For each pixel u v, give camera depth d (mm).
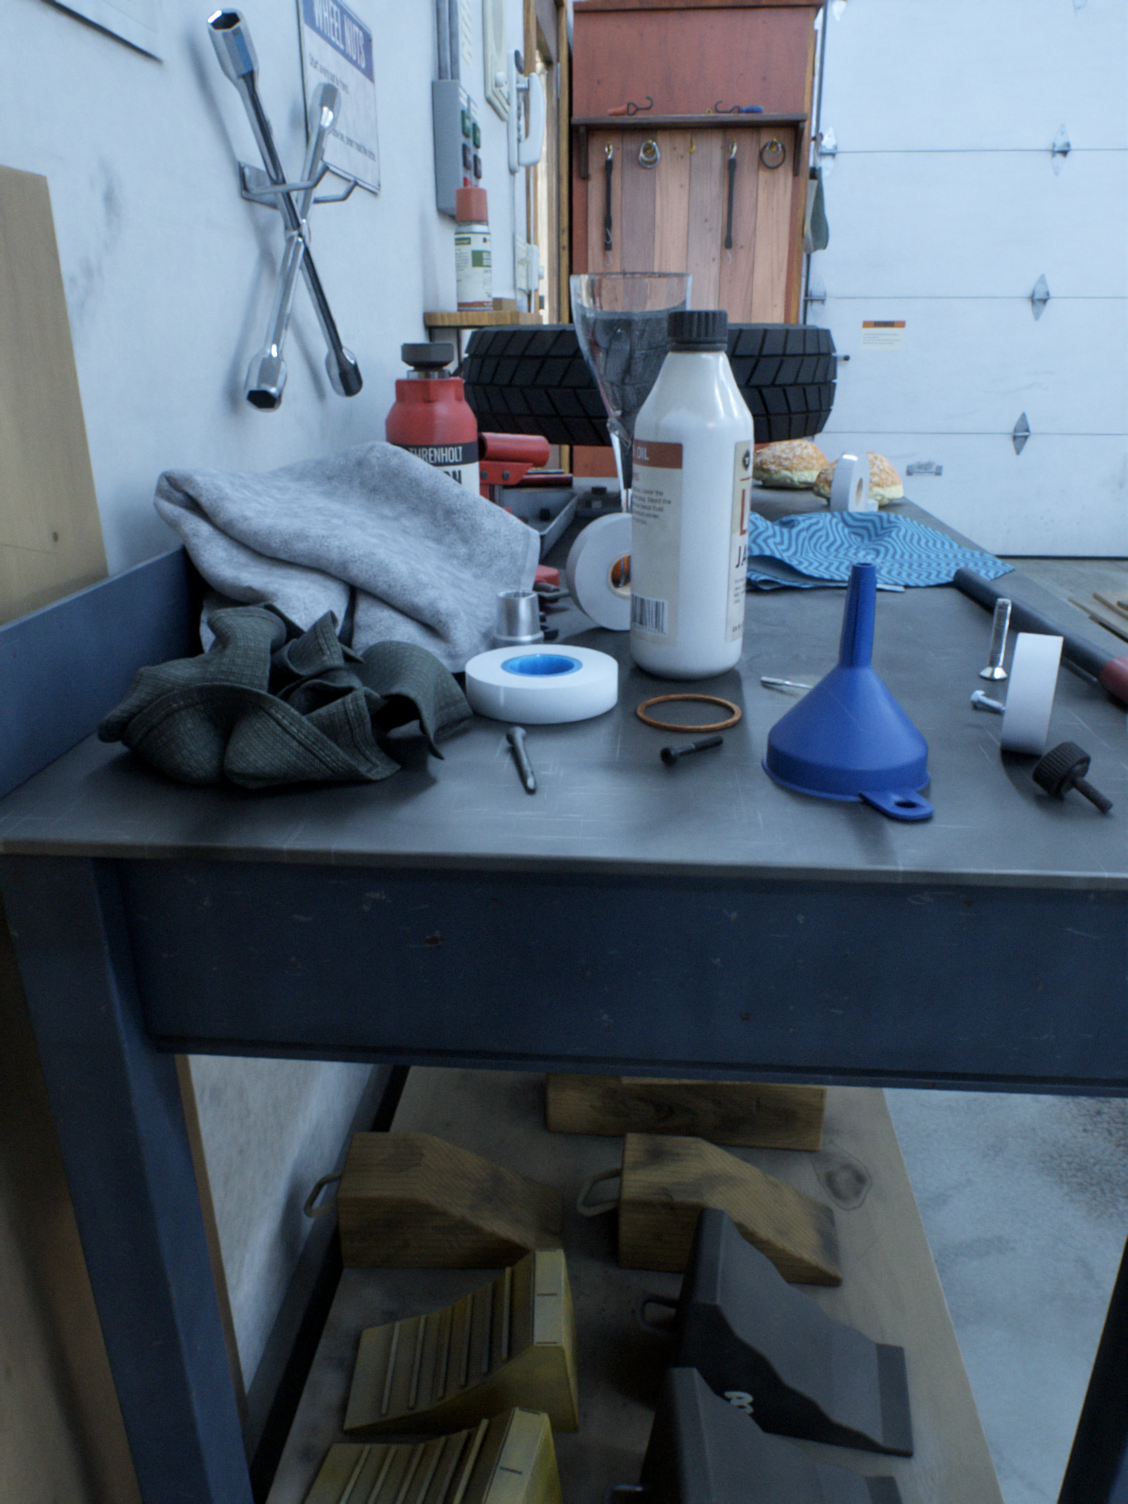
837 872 409
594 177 3800
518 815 452
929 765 501
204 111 778
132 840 431
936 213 4828
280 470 781
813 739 471
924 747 478
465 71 1811
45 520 573
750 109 3600
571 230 4119
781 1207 1027
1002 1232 1351
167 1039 520
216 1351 602
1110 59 4554
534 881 461
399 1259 1010
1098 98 4610
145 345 699
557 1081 1161
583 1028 486
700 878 454
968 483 5247
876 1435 844
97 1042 487
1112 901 442
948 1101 1585
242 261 859
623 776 491
